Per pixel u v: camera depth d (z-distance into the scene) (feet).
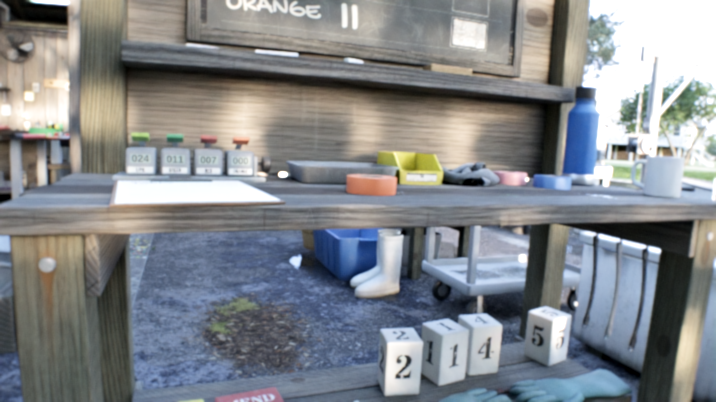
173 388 3.667
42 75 18.411
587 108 4.245
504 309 8.745
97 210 1.911
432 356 3.983
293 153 3.988
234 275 10.092
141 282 9.269
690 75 14.279
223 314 7.857
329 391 3.765
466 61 4.364
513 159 4.787
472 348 4.090
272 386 3.795
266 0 3.691
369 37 4.031
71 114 6.886
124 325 3.522
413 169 4.072
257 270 10.561
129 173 2.972
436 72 3.940
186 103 3.634
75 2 6.685
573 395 3.699
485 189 3.454
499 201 2.729
